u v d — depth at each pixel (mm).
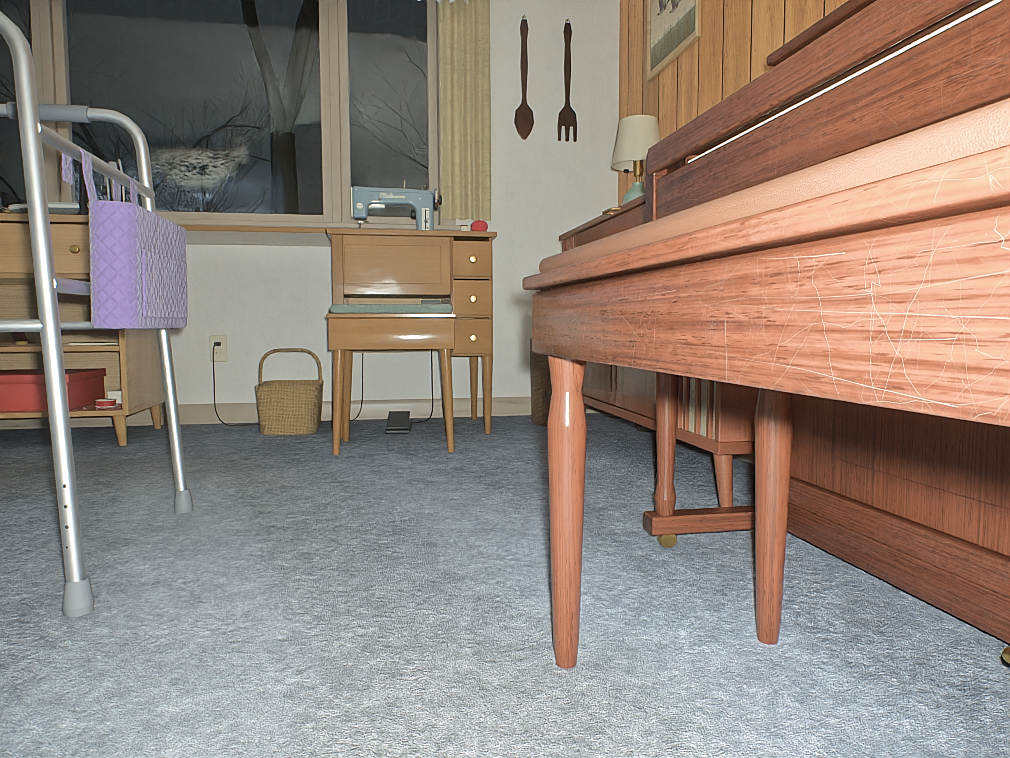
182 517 1517
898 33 631
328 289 3017
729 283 404
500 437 2576
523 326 3187
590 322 642
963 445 917
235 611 1019
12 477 1920
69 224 2294
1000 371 236
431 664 858
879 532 1059
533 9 3088
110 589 1104
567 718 740
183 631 952
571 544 829
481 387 3172
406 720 737
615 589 1099
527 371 3206
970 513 913
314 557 1254
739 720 735
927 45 621
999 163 223
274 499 1671
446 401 2260
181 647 905
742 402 1374
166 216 2962
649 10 2785
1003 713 746
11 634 944
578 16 3126
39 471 1998
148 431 2745
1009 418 233
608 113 3185
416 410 3113
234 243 2785
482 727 724
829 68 727
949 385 256
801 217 322
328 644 913
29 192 975
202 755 678
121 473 1969
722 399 1366
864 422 1104
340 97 3053
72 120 1435
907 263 274
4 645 911
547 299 782
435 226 2992
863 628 955
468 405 3155
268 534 1392
